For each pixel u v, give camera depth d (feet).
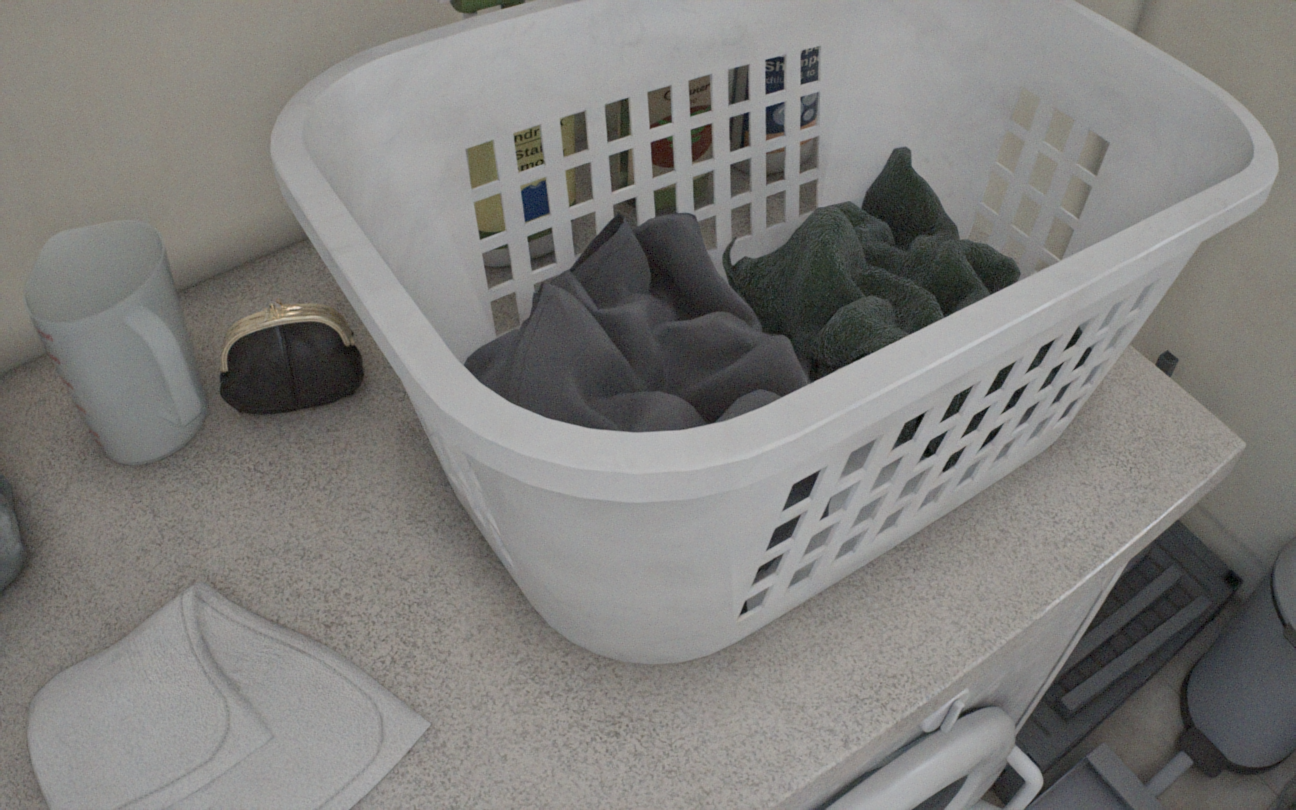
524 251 2.289
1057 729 4.735
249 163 2.535
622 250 2.260
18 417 2.275
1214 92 1.997
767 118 2.949
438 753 1.800
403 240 2.049
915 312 2.318
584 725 1.864
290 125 1.658
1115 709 5.006
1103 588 2.997
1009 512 2.266
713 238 2.876
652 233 2.315
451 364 1.274
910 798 2.604
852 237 2.408
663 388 2.243
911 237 2.695
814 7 2.392
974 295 2.413
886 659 1.996
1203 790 4.824
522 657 1.954
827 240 2.331
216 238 2.614
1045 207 2.481
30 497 2.107
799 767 1.829
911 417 1.596
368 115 1.866
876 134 2.698
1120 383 2.580
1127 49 2.134
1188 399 2.558
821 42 2.466
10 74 1.916
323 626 1.962
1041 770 4.612
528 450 1.186
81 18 1.958
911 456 1.752
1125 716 5.144
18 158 2.065
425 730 1.828
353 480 2.221
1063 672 4.859
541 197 2.637
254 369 2.209
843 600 2.087
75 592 1.947
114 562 2.012
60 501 2.109
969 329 1.375
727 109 2.412
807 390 1.277
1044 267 5.773
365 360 2.478
